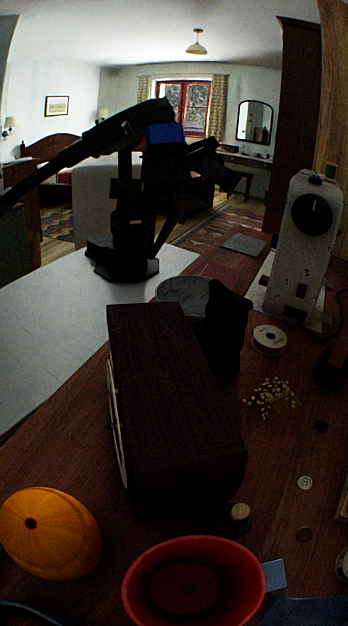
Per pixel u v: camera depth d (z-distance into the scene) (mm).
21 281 856
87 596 175
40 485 280
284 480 310
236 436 227
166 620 140
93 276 897
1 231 1606
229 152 3909
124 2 1108
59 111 3455
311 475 313
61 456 318
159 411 240
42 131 3411
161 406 244
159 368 280
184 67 3590
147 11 1363
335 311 622
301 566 210
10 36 958
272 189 1494
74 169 1310
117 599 179
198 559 213
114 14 1366
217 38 2107
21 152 3232
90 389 410
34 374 568
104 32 1866
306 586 185
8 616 107
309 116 1150
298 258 502
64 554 162
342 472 311
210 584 197
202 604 176
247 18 1365
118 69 3959
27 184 326
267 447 351
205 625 127
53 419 361
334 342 532
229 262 764
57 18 1181
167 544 174
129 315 340
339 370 404
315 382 445
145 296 826
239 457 215
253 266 759
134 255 373
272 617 154
